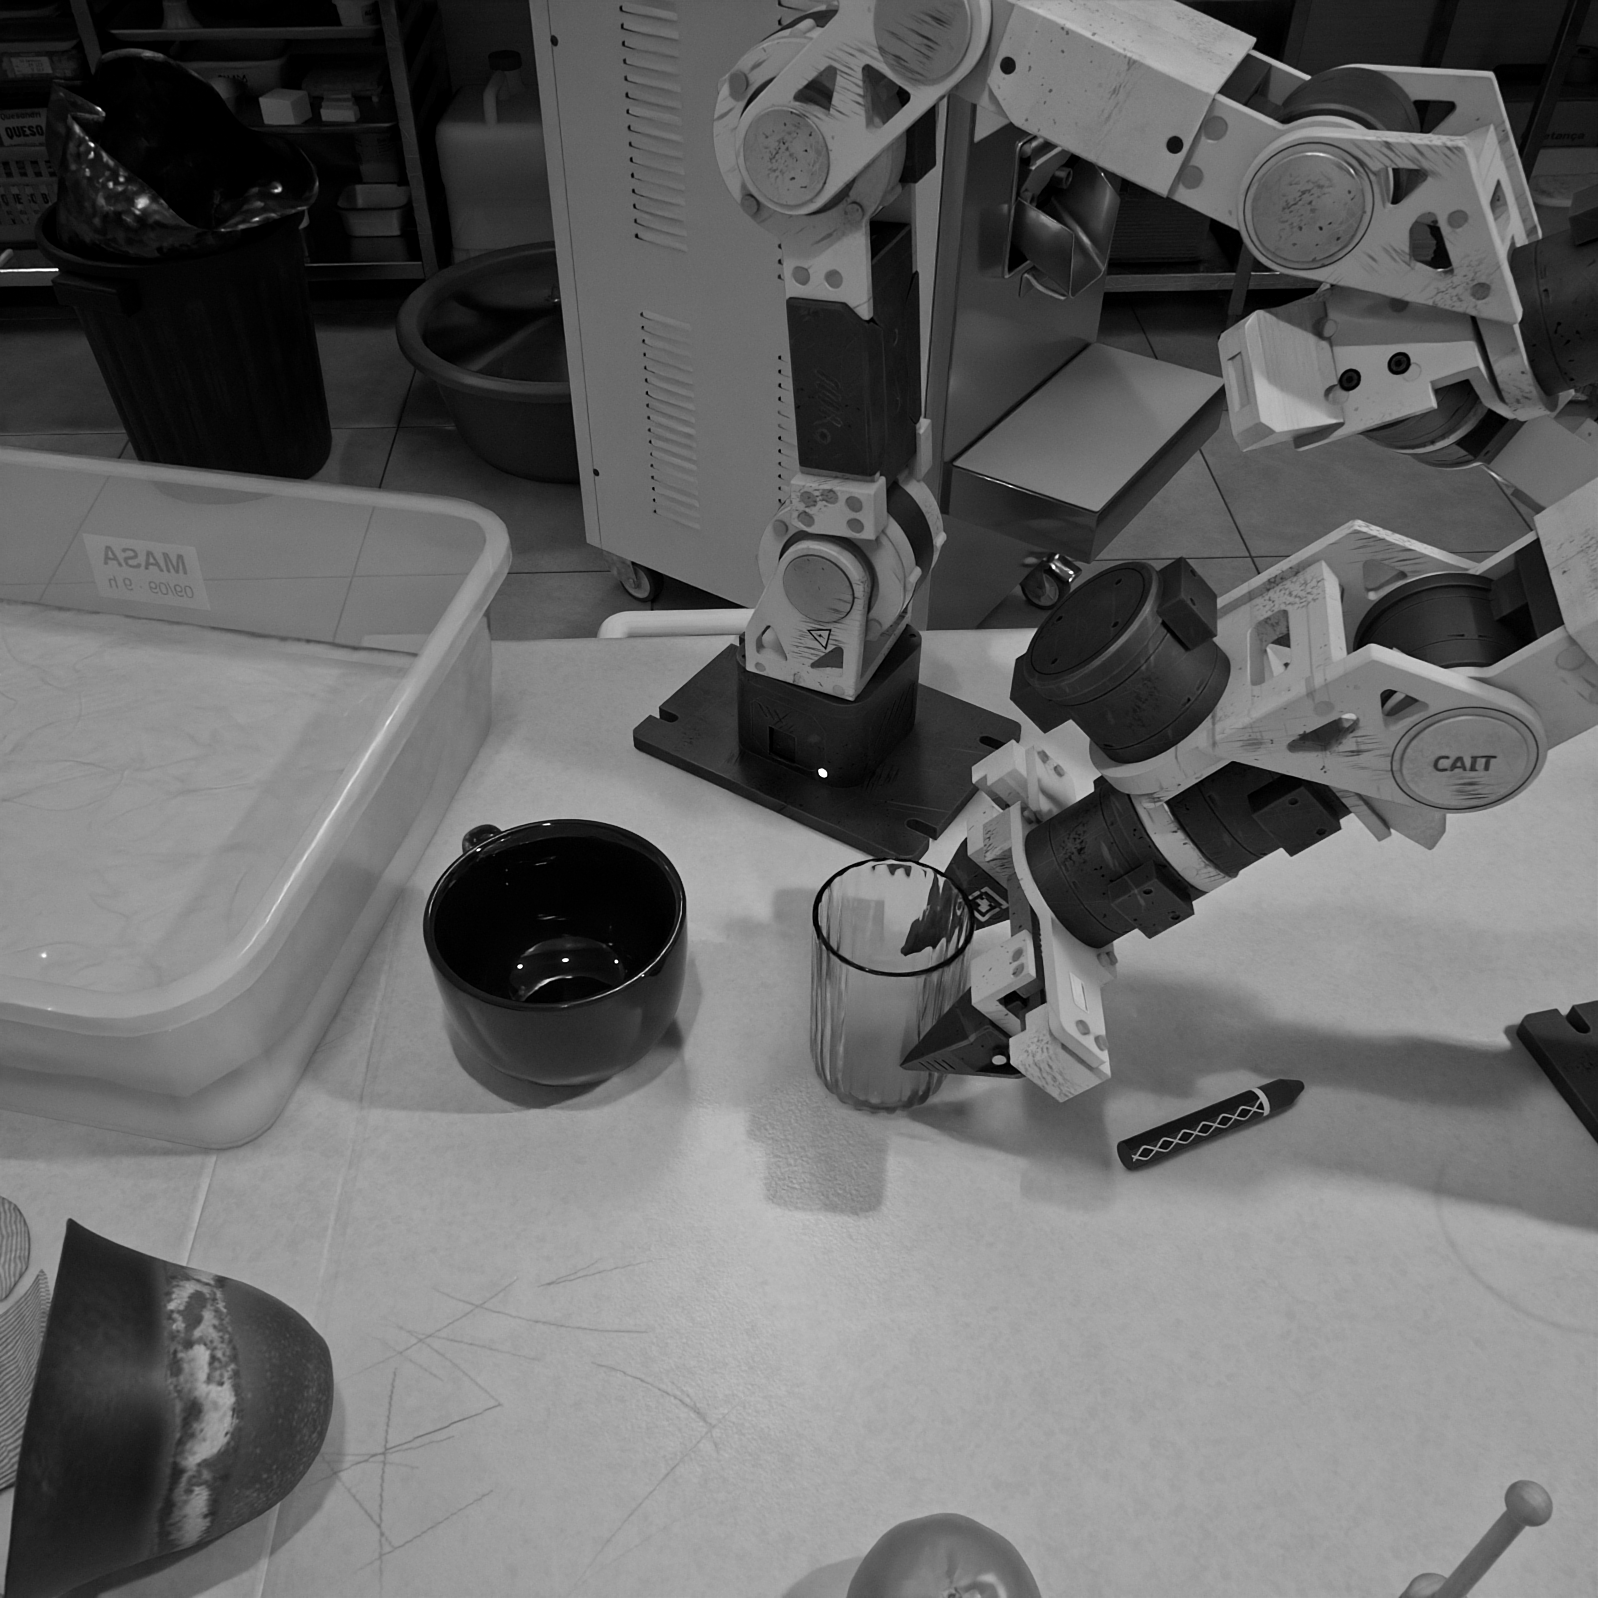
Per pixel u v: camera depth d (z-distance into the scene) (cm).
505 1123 64.3
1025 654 52.8
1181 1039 67.4
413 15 290.3
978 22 51.4
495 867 66.1
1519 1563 50.9
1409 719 46.3
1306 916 72.8
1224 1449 53.8
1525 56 334.6
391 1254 59.8
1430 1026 67.8
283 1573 51.0
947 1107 64.8
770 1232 60.4
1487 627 47.4
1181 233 304.7
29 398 301.3
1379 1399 55.2
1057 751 81.9
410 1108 64.9
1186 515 266.6
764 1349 56.7
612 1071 63.3
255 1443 48.0
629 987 59.7
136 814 71.4
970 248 173.0
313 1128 64.2
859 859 75.9
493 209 303.8
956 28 51.7
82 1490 44.7
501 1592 50.5
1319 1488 52.8
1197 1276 58.8
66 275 239.4
